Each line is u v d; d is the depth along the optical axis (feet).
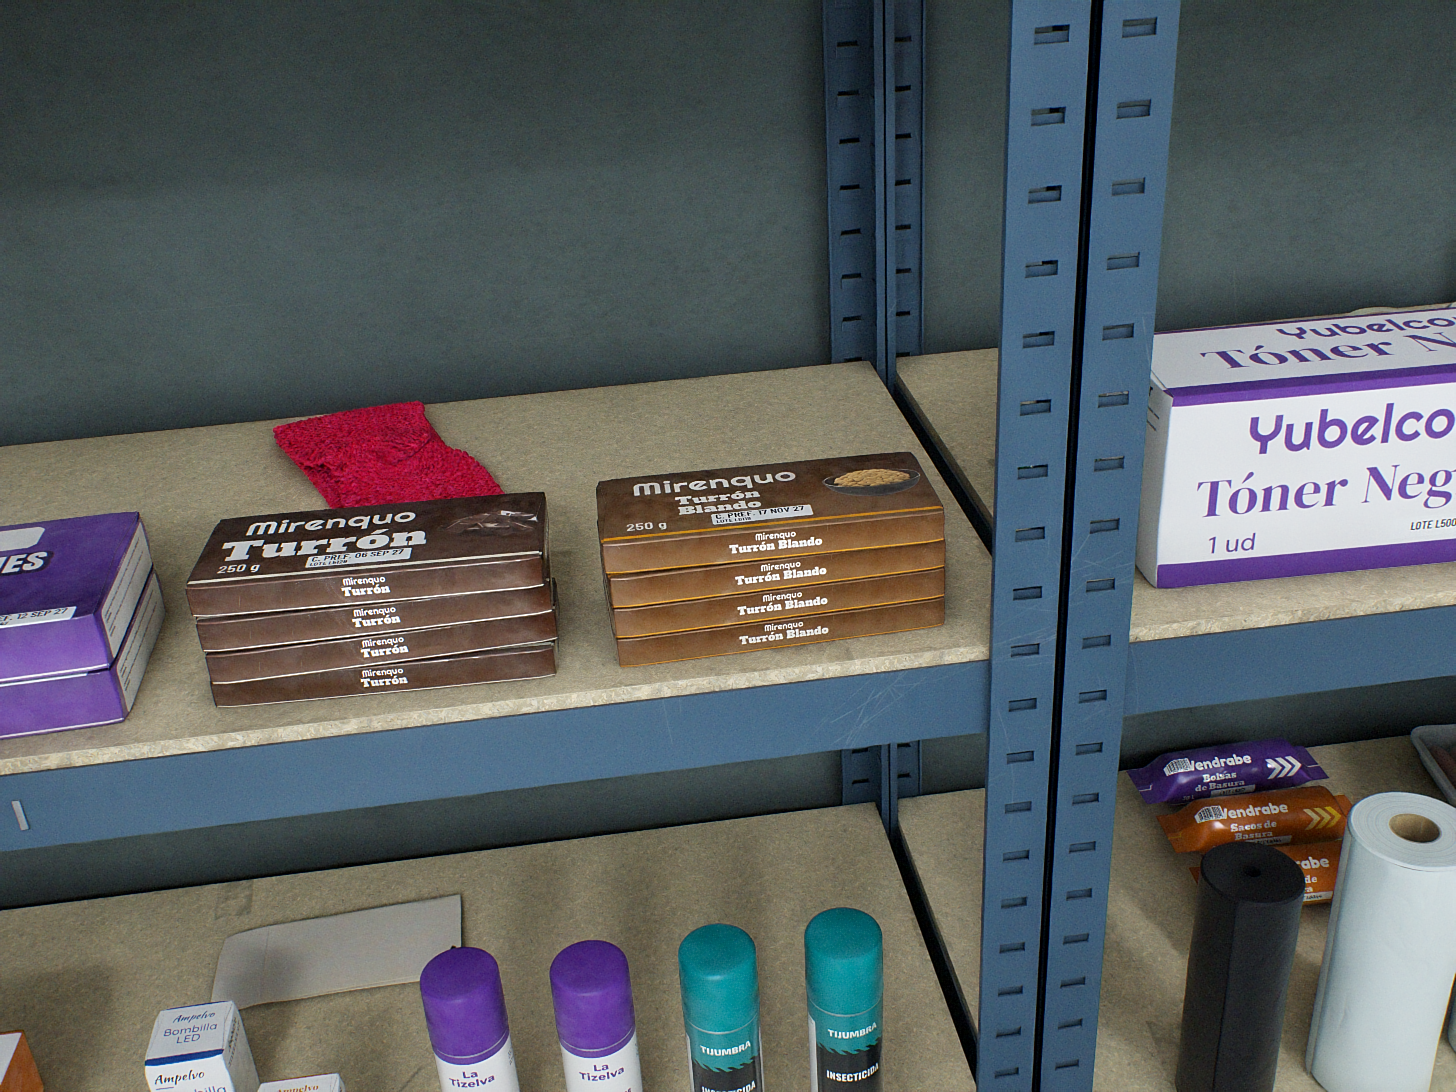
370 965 4.361
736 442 3.760
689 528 2.753
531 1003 4.224
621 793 4.930
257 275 3.994
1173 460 2.832
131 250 3.923
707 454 3.703
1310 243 4.335
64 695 2.701
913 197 4.049
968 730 2.899
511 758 2.795
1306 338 3.007
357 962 4.376
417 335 4.126
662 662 2.824
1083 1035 3.304
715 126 3.965
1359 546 2.957
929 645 2.831
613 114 3.918
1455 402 2.826
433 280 4.061
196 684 2.860
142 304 3.991
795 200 4.085
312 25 3.725
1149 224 2.448
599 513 2.839
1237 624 2.870
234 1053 3.689
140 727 2.736
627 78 3.880
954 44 3.945
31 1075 3.706
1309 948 4.238
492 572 2.687
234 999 4.277
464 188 3.957
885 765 4.768
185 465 3.836
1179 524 2.899
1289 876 3.450
